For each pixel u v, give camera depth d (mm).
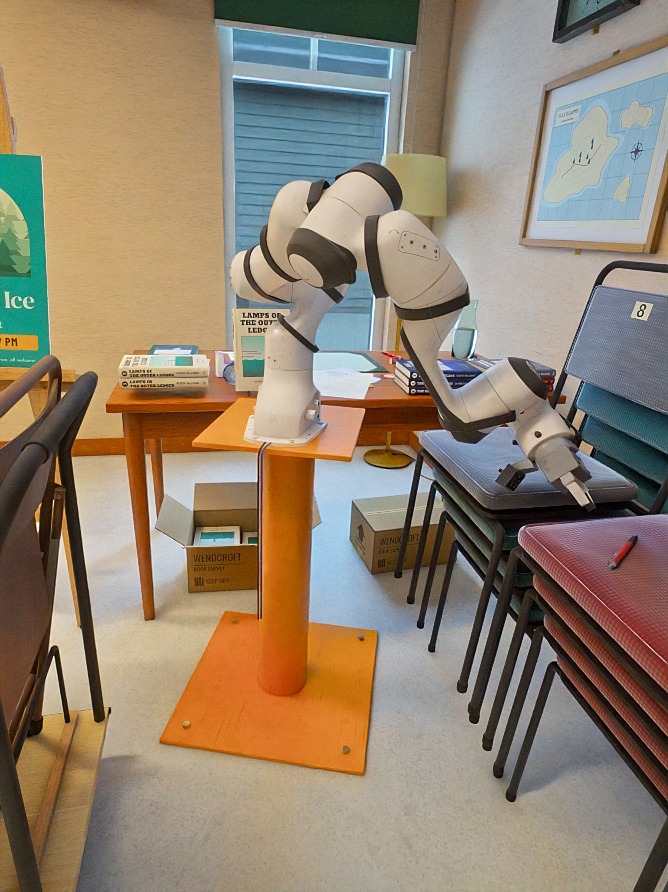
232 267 1145
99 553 2144
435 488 1512
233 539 2062
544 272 2003
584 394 1461
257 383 1624
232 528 2136
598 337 1347
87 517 2397
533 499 1097
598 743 1441
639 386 1209
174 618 1814
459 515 1309
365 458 3128
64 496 1035
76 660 1621
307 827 1202
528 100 2066
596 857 1173
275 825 1203
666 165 1434
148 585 1751
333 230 822
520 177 2134
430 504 1528
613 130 1632
